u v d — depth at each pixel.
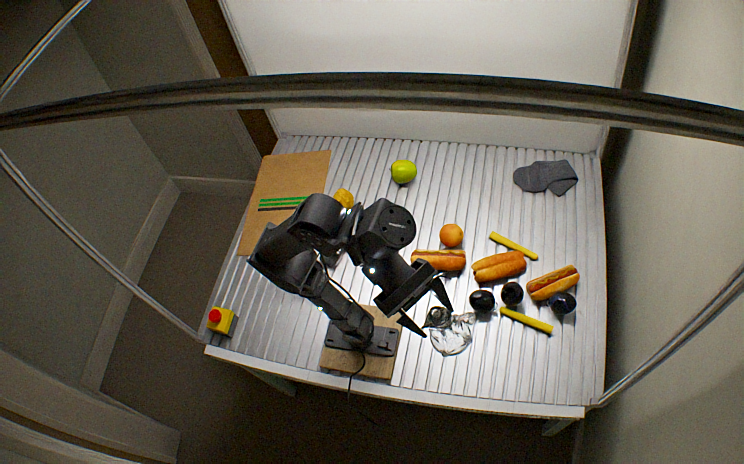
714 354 0.618
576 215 1.306
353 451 1.672
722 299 0.450
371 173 1.478
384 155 1.516
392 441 1.685
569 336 1.103
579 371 1.046
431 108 0.301
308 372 1.124
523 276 1.215
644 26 1.174
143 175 2.250
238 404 1.817
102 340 1.933
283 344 1.172
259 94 0.315
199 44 1.553
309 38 1.237
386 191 1.429
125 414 1.384
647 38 1.151
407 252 1.297
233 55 1.603
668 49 0.966
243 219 1.431
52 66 1.447
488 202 1.365
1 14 1.049
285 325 1.213
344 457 1.659
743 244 0.575
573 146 1.420
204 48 1.577
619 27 1.014
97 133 1.842
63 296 1.677
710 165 0.728
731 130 0.253
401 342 1.147
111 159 1.974
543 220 1.322
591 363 1.053
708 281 0.697
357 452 1.668
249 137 2.022
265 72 1.376
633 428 0.950
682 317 0.798
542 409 1.008
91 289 1.881
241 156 2.185
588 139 1.378
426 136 1.518
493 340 1.124
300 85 0.308
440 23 1.130
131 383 1.890
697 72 0.783
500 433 1.659
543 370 1.062
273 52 1.299
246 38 1.260
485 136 1.466
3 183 1.272
